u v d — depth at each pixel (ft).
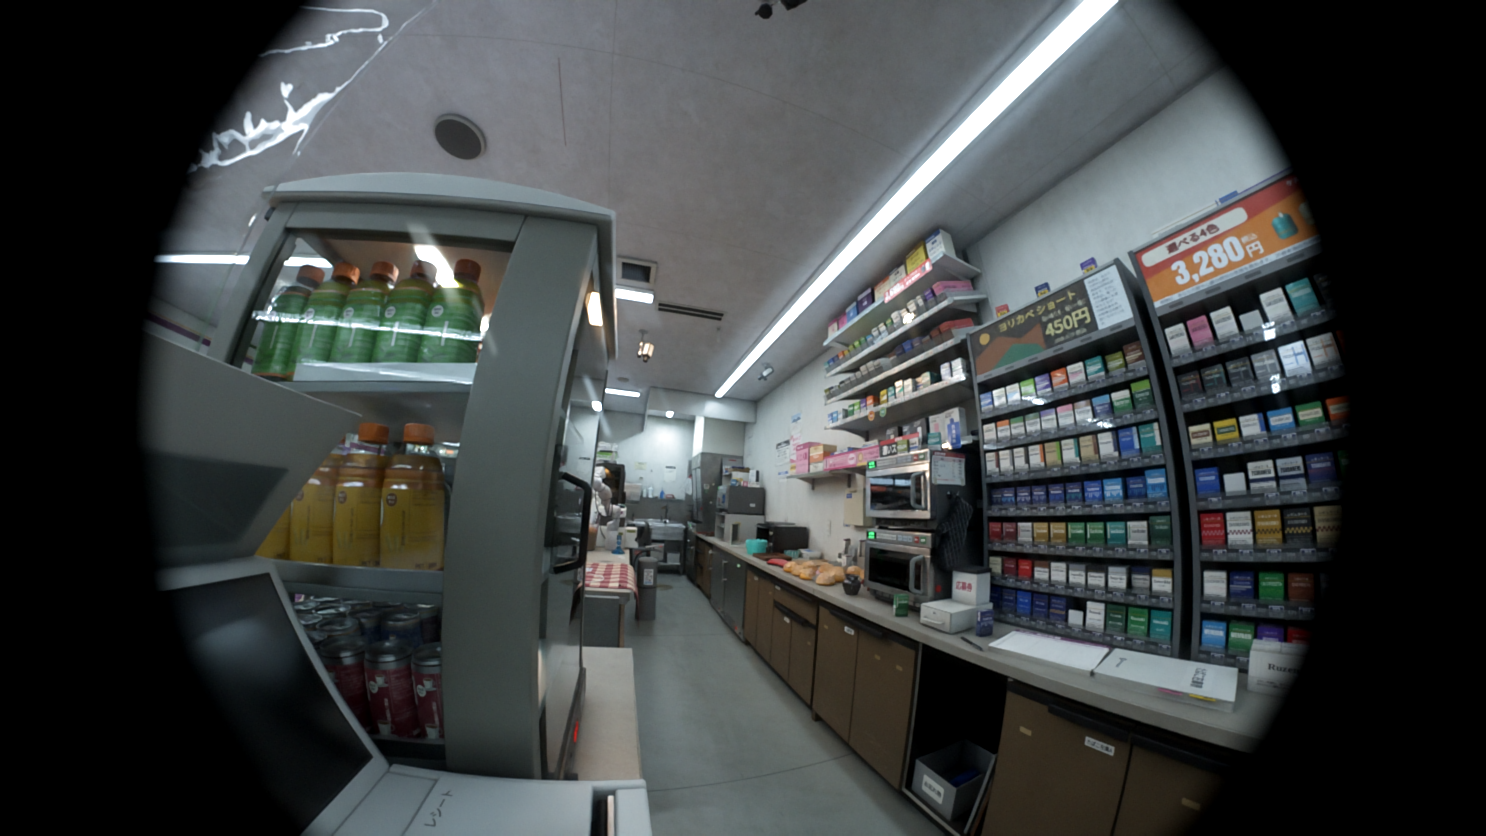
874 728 3.845
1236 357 1.722
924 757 3.231
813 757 4.253
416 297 1.001
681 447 20.483
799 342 10.297
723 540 13.047
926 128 3.606
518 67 2.889
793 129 3.924
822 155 4.289
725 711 5.553
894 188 4.648
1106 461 2.671
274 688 0.397
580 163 4.451
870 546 5.193
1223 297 1.713
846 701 4.520
